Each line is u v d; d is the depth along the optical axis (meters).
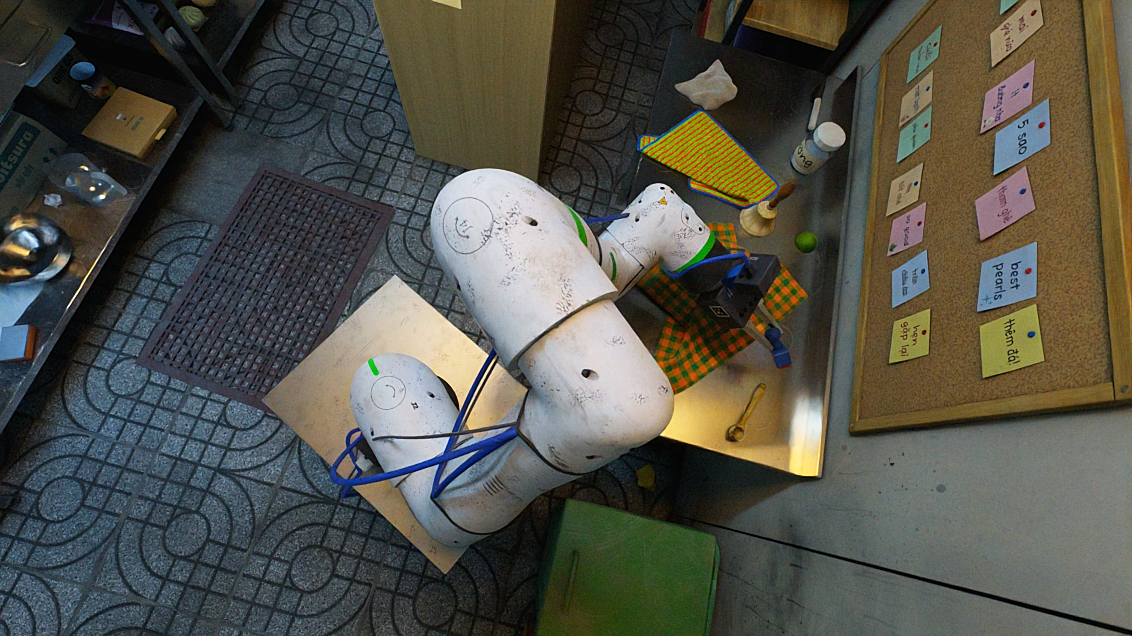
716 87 1.222
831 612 0.822
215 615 1.501
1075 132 0.623
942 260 0.784
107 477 1.579
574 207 2.019
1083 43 0.648
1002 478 0.602
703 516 1.437
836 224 1.133
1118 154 0.564
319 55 2.111
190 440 1.633
